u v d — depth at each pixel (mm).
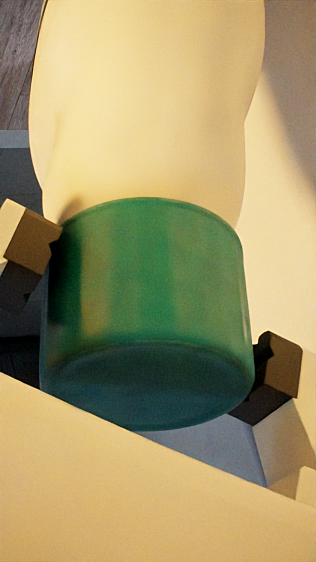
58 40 191
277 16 341
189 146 177
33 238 163
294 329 350
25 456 126
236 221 194
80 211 172
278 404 176
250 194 375
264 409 179
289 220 348
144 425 185
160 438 2727
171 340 150
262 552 136
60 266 168
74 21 185
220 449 2398
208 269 163
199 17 178
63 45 189
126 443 136
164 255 160
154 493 133
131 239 162
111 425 138
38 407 132
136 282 156
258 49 195
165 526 130
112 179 175
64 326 158
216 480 141
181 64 177
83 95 181
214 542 132
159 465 137
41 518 121
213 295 160
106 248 162
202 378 164
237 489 142
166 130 176
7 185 2664
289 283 351
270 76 351
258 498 143
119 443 136
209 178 180
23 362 3818
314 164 328
